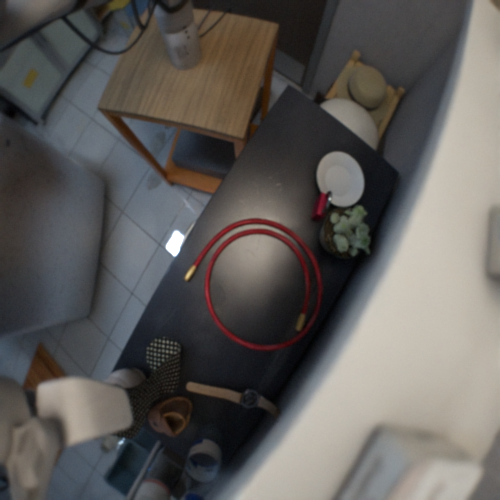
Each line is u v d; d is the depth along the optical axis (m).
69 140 1.483
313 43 1.109
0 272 0.671
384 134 1.030
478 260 0.110
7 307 0.720
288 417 0.116
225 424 0.526
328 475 0.104
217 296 0.541
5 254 0.690
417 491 0.070
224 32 0.671
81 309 1.287
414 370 0.107
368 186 0.554
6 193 0.666
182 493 0.600
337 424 0.106
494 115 0.115
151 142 1.475
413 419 0.106
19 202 0.740
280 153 0.557
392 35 0.781
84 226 1.223
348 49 1.003
